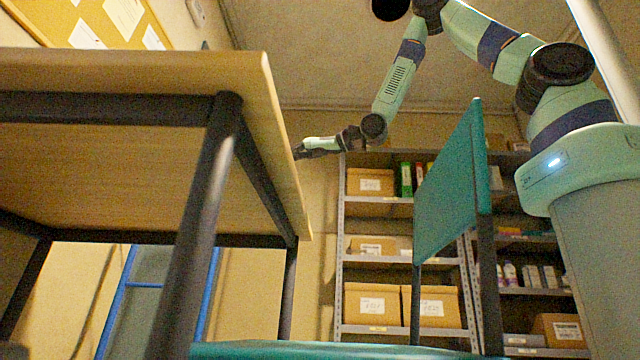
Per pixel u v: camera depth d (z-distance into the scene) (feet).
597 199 1.580
